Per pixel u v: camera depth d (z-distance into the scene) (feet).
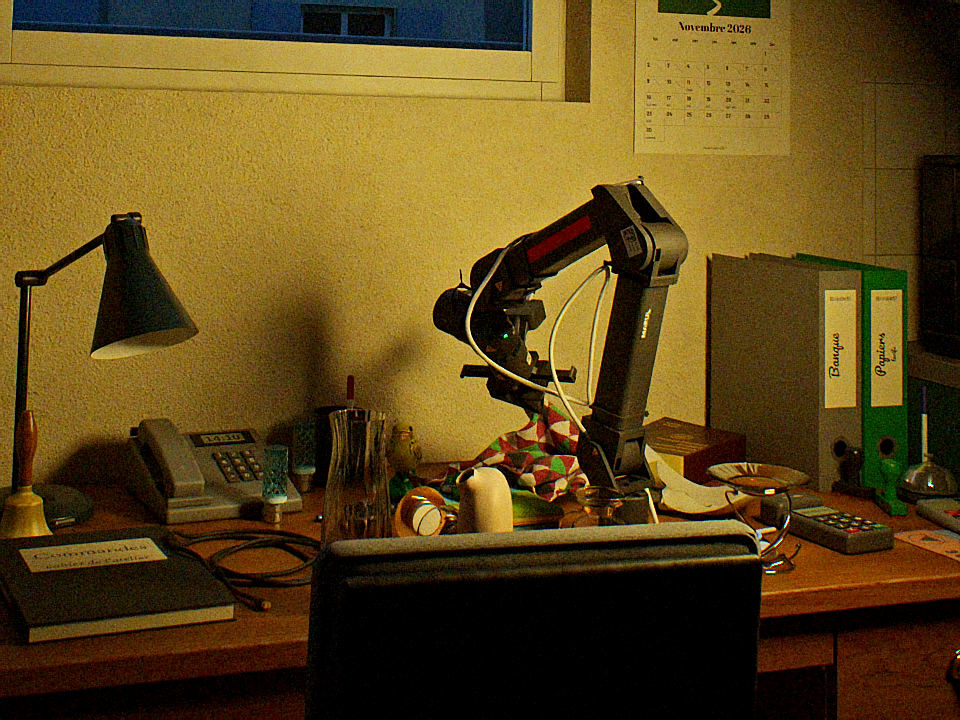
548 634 4.191
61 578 5.185
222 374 7.053
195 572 5.290
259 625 4.946
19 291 6.765
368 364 7.301
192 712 4.767
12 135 6.802
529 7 7.953
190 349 7.010
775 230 8.139
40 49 7.031
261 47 7.396
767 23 8.197
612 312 5.903
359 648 4.043
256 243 7.153
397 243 7.395
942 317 7.819
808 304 7.090
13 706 4.615
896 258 8.351
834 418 7.001
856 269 7.164
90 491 6.625
